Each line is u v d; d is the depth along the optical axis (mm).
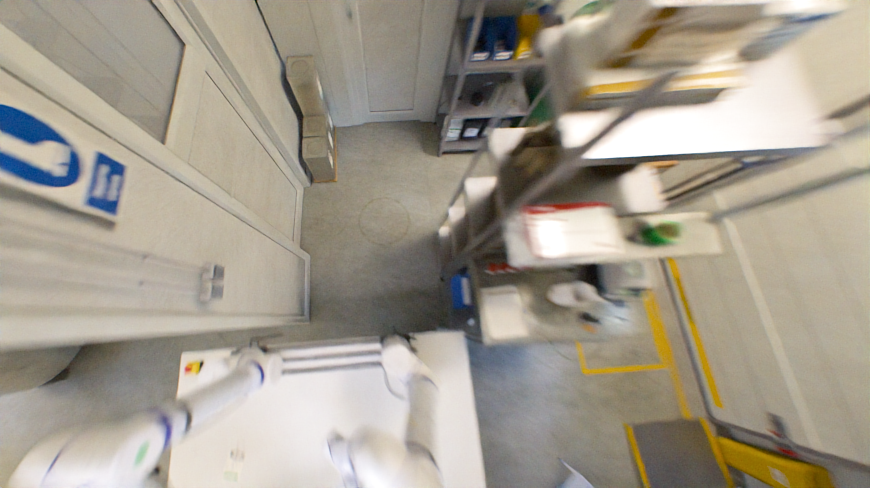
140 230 744
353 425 1307
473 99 1989
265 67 1648
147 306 750
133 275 715
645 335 2145
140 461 538
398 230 2331
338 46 1832
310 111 2114
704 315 1989
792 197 764
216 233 1073
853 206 1340
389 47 1894
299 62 1848
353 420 1312
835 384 1430
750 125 618
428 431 709
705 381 2010
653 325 2164
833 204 1399
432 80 2148
